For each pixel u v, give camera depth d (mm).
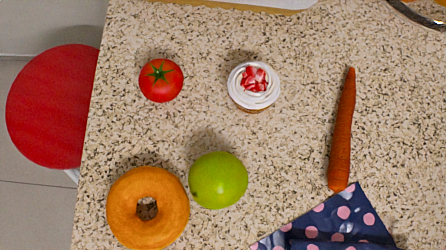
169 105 524
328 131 516
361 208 484
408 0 541
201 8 563
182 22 557
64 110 833
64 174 1257
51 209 1226
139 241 442
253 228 483
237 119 519
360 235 474
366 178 500
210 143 511
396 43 553
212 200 435
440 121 521
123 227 446
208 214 487
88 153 505
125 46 546
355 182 498
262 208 489
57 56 869
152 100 496
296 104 526
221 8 564
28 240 1198
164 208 454
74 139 817
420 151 510
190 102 525
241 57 543
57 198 1236
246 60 542
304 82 534
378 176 501
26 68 869
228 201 440
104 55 543
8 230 1205
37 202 1231
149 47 546
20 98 841
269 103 490
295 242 453
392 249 449
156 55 543
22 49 1285
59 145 814
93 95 527
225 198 435
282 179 499
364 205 486
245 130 516
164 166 502
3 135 1290
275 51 546
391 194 494
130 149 507
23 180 1250
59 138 817
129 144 509
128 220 450
